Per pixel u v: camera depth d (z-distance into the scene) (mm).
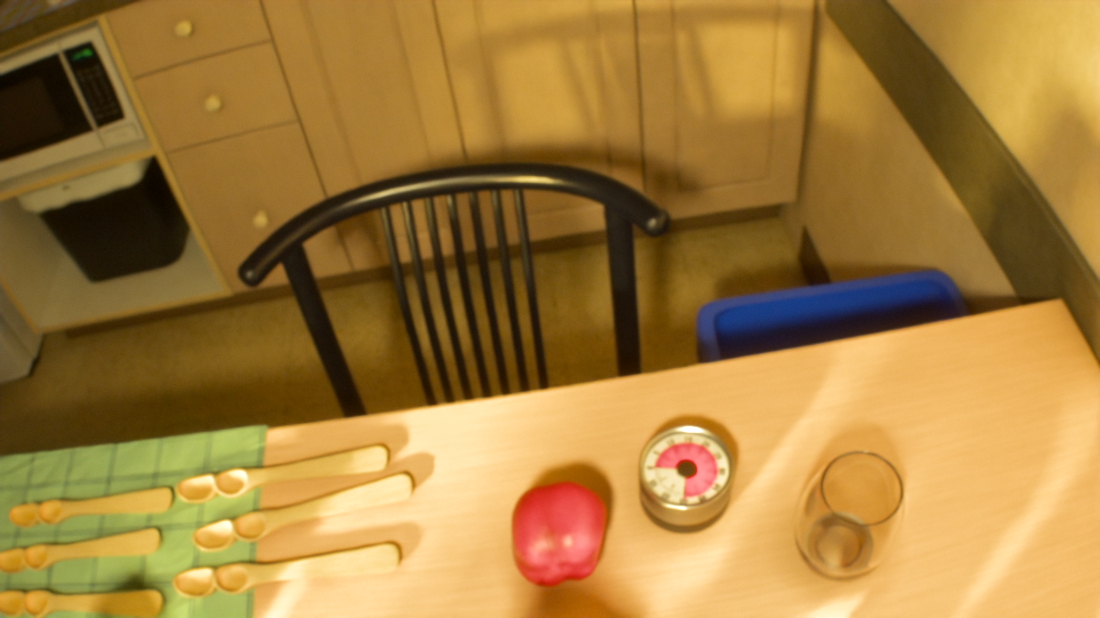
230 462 792
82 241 1755
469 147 1605
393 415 813
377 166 1609
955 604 616
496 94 1525
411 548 715
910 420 742
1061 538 634
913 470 707
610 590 671
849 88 1395
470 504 740
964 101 970
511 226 1769
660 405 788
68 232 1725
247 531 733
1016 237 902
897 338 806
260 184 1598
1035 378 750
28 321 1772
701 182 1740
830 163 1575
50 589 702
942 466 704
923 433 730
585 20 1428
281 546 726
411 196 947
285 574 689
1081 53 703
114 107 1426
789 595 648
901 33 1106
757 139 1669
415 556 710
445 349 1818
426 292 1008
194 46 1346
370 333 1871
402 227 1733
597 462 755
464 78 1488
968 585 624
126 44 1312
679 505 666
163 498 755
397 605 680
